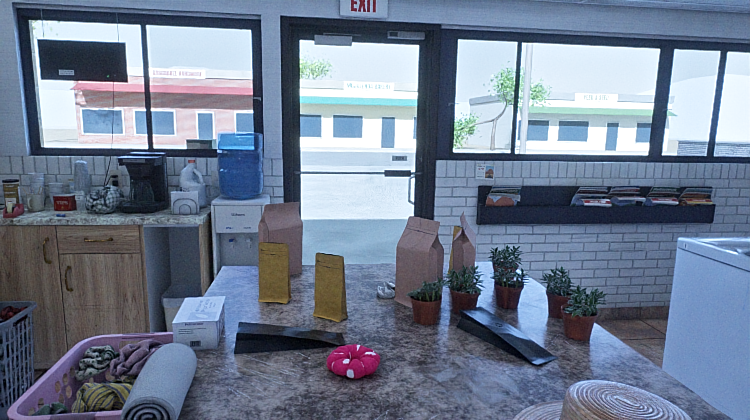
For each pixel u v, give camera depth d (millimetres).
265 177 3199
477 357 1116
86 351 1548
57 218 2610
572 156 3546
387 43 3311
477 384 998
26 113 2973
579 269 3625
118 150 3127
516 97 3374
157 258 2930
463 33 3245
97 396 1371
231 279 1642
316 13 3063
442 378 1019
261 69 3115
